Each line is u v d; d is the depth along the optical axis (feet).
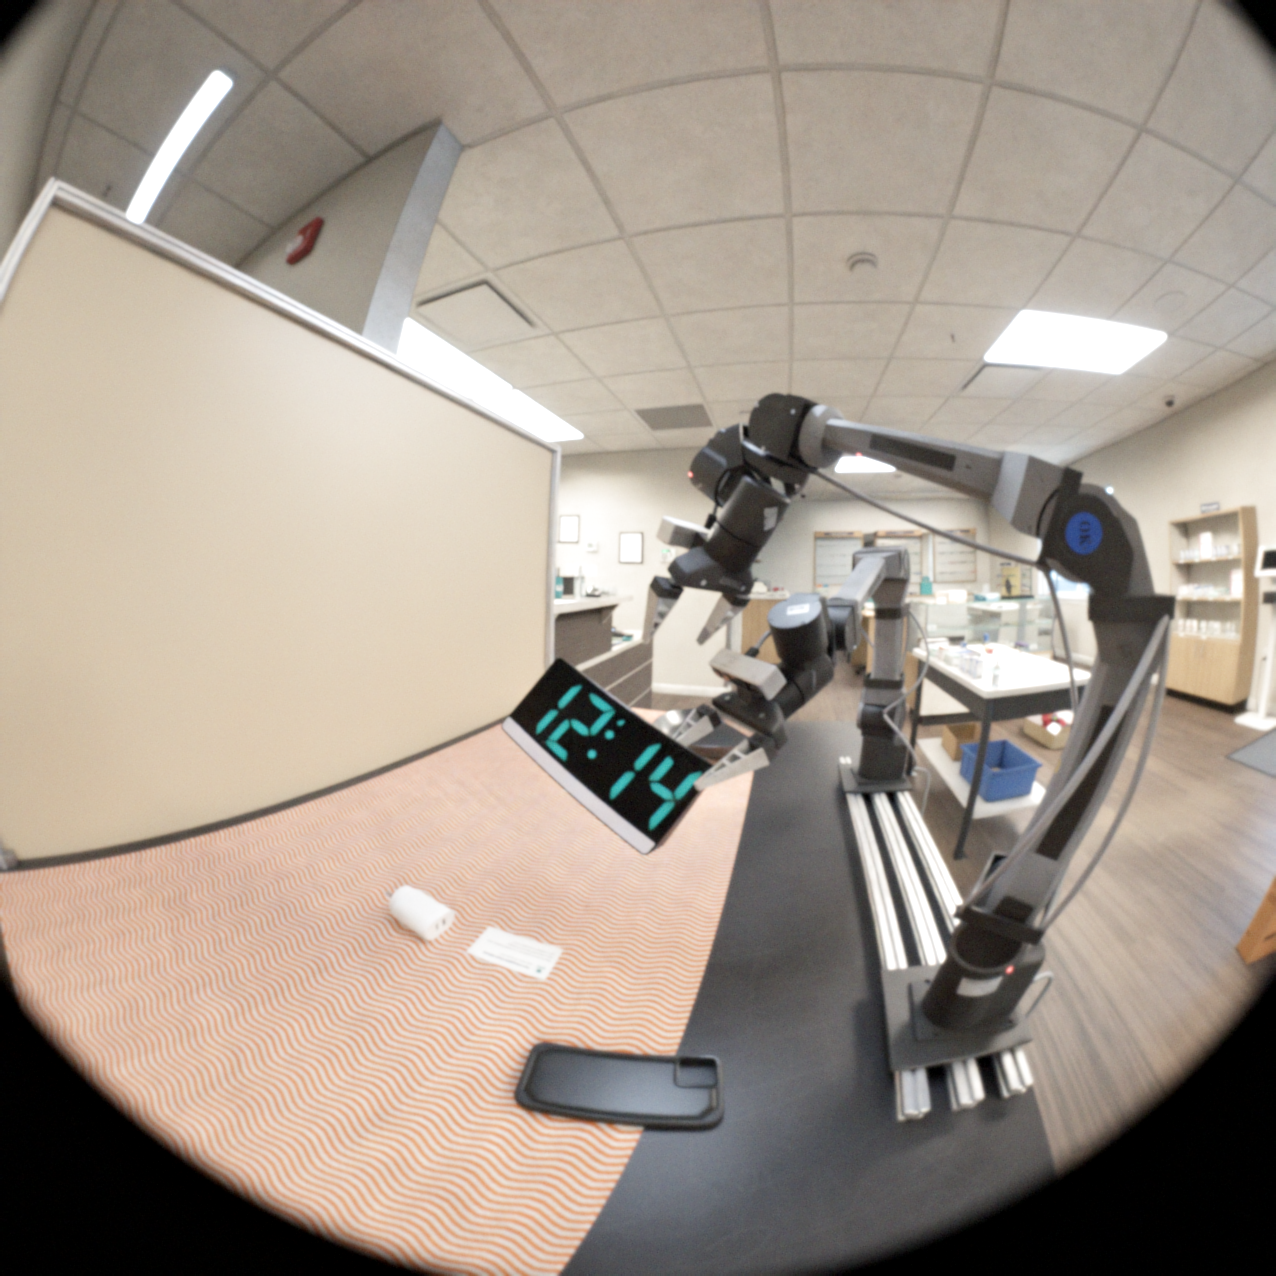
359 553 2.338
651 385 9.630
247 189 2.942
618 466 15.168
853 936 0.998
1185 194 1.384
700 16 1.948
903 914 1.041
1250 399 3.143
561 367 8.762
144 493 1.107
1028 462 0.656
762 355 7.946
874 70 2.149
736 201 4.161
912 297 5.429
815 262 5.076
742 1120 0.328
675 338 7.541
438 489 3.032
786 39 2.054
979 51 1.521
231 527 1.547
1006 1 0.920
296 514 1.922
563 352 8.104
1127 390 6.135
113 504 0.959
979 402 8.736
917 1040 0.416
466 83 2.513
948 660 5.476
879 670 2.265
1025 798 3.682
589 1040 0.635
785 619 1.419
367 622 2.359
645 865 1.609
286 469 1.859
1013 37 1.209
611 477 15.194
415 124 2.865
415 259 2.975
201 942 0.481
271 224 3.647
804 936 1.056
